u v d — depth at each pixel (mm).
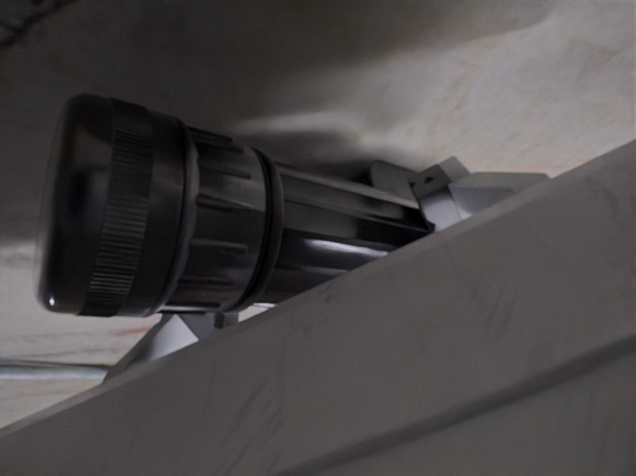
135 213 82
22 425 97
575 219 64
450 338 59
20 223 151
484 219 76
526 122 158
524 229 68
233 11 101
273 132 138
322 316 76
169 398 78
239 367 76
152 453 69
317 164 156
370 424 54
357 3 105
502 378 50
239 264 98
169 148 89
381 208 128
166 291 91
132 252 83
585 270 56
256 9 101
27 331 229
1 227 151
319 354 69
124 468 69
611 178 67
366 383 60
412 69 126
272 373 70
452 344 58
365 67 123
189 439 67
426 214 114
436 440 51
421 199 112
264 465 57
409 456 51
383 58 121
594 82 145
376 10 107
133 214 82
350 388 60
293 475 55
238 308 109
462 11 112
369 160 160
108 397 88
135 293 89
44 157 127
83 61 103
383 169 158
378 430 53
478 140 162
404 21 112
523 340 53
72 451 79
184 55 108
